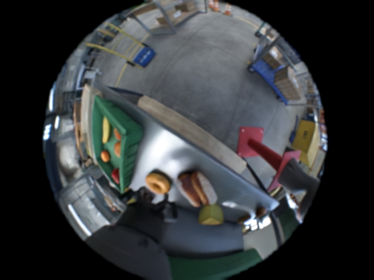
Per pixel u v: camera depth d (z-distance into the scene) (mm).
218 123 965
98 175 1496
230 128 943
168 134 217
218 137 1014
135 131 188
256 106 756
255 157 945
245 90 740
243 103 804
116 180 270
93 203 728
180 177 214
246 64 586
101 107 150
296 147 472
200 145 909
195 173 209
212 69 763
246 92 745
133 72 977
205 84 855
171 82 935
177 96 980
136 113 222
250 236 174
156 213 112
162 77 933
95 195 973
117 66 976
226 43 520
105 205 1012
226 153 863
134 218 63
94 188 1094
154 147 240
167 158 241
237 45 475
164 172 261
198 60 754
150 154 253
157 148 239
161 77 935
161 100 1041
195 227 230
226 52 601
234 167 886
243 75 673
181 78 892
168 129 220
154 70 914
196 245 141
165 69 884
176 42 675
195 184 201
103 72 1098
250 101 765
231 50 560
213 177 225
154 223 74
